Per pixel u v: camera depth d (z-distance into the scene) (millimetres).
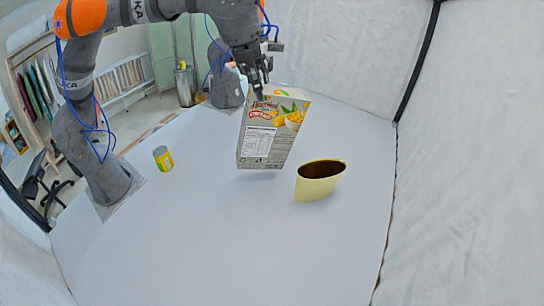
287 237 640
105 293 367
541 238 65
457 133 410
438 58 677
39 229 348
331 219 704
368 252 608
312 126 1140
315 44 1249
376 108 1322
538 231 74
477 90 320
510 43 158
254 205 722
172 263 517
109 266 441
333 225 685
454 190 349
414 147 769
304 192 700
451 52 518
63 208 1121
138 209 634
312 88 1492
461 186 320
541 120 97
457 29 451
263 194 763
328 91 1435
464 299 162
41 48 742
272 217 693
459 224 277
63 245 412
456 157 382
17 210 230
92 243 476
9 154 1313
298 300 485
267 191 776
